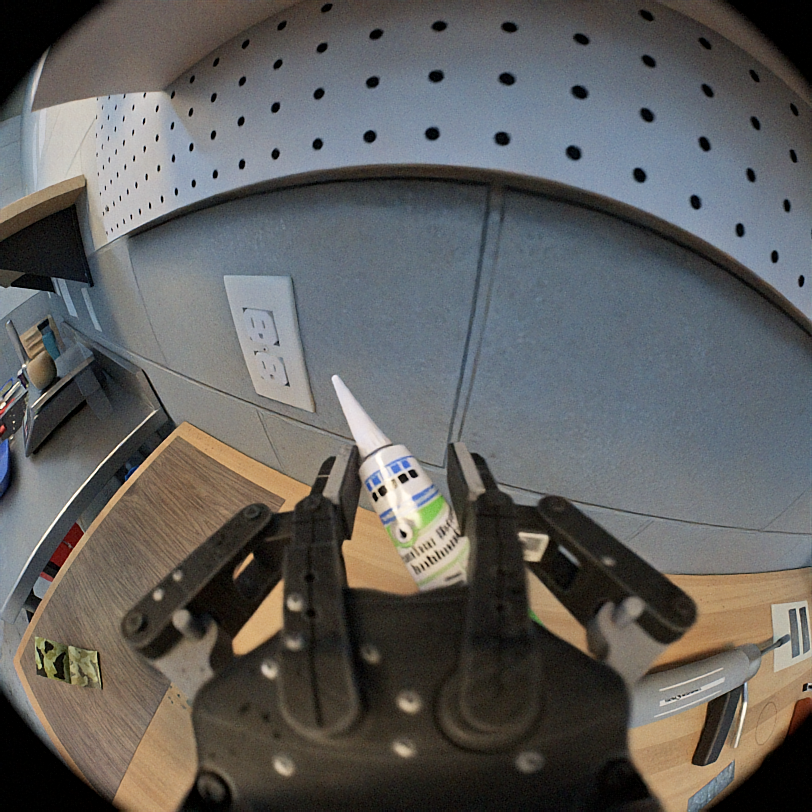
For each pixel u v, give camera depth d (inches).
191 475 12.45
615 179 2.45
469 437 7.64
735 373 3.68
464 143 2.87
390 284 5.69
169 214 5.99
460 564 3.66
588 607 2.09
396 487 4.19
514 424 6.86
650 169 2.11
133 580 7.15
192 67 2.01
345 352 7.25
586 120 2.07
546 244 4.19
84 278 10.28
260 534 2.62
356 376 7.65
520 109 2.30
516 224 4.16
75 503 8.96
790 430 3.22
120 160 3.81
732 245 2.02
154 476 11.84
